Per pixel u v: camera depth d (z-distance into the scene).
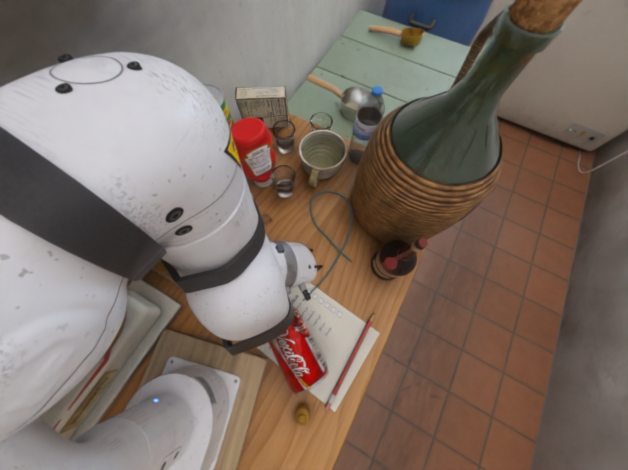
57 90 0.075
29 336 0.067
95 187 0.073
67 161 0.070
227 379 0.399
